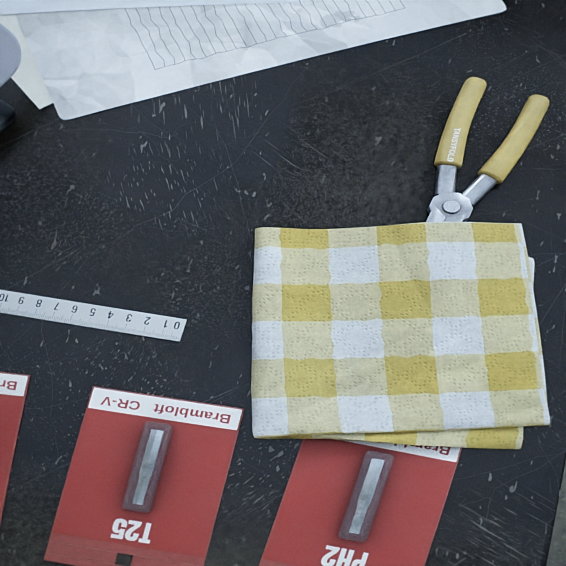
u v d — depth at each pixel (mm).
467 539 511
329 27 605
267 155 578
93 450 523
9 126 584
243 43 601
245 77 594
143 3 609
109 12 608
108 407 531
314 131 583
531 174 575
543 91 592
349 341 540
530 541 510
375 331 541
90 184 573
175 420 529
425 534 510
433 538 511
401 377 533
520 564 506
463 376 534
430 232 547
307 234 557
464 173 575
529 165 577
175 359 541
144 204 569
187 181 573
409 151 579
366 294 545
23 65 596
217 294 552
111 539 509
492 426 523
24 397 532
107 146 580
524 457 524
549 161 578
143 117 586
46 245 561
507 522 513
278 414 521
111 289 553
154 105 588
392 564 505
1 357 541
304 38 602
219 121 585
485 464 523
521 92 592
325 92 591
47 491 518
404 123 585
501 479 521
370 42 601
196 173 575
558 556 1264
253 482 520
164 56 598
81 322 546
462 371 534
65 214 567
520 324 543
